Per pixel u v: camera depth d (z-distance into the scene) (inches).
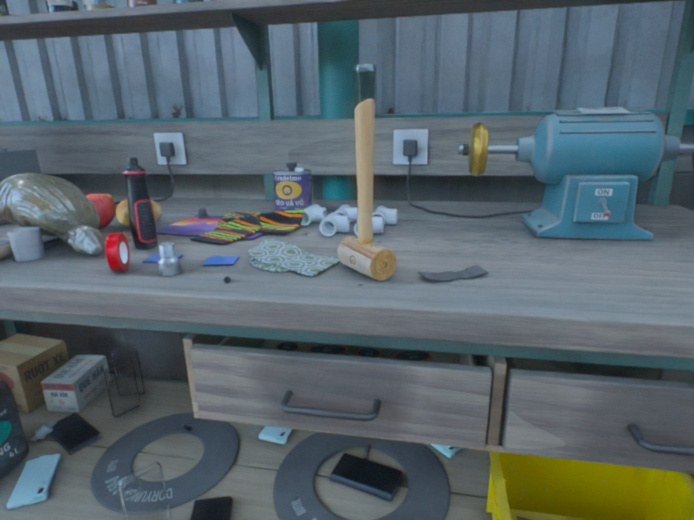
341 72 44.65
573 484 35.95
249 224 34.91
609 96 48.03
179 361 64.95
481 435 22.20
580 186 29.26
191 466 43.43
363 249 23.54
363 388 22.63
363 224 23.51
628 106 47.34
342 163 45.46
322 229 32.98
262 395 23.94
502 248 28.98
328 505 38.74
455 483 40.83
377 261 22.80
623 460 21.18
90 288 23.13
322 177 49.60
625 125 28.93
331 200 47.34
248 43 40.68
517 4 36.50
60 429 48.02
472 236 32.06
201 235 32.76
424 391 22.03
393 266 23.48
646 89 46.50
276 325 21.58
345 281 23.44
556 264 25.53
